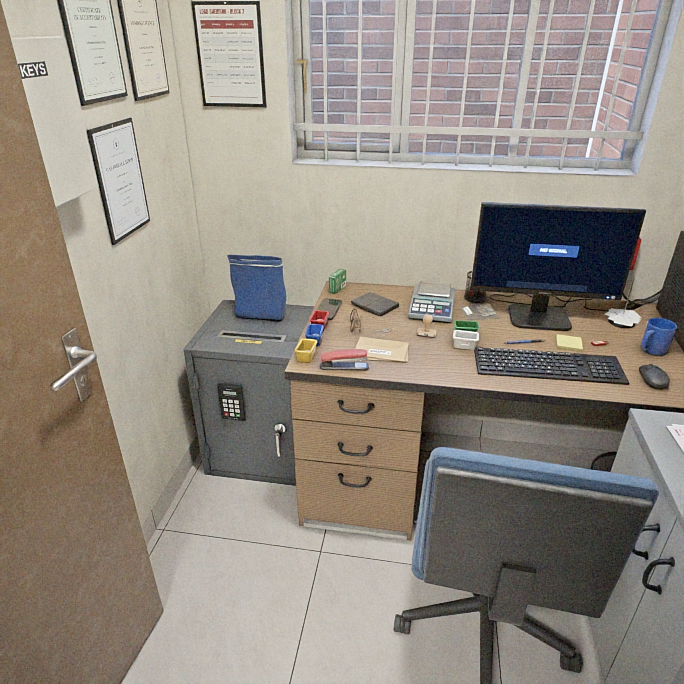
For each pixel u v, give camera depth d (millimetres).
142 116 1713
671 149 1785
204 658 1623
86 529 1313
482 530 1142
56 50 1195
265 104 1914
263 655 1630
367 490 1861
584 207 1703
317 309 1965
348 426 1735
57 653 1270
